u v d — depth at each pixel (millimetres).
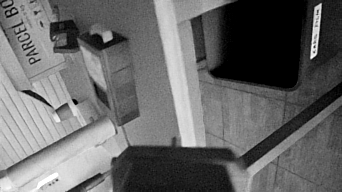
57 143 514
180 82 271
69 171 2619
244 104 1219
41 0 522
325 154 935
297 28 788
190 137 319
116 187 211
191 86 325
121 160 197
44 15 538
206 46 798
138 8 242
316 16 506
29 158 501
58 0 460
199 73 1414
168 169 175
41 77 593
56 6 475
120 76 326
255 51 882
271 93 1035
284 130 536
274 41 891
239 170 175
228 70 839
